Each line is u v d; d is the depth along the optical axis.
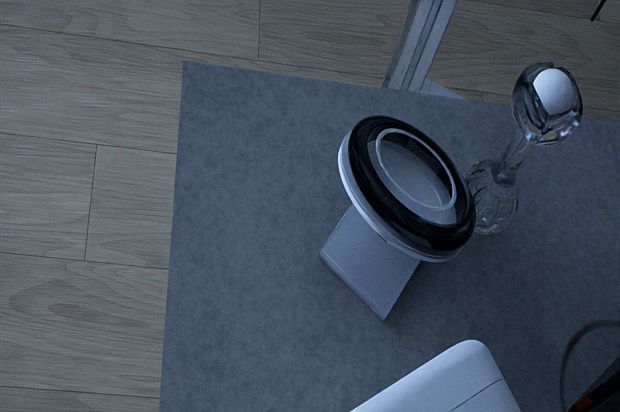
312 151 0.452
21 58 1.486
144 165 1.456
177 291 0.411
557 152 0.481
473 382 0.324
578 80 1.697
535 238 0.458
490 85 1.652
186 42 1.560
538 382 0.428
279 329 0.413
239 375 0.401
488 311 0.437
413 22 0.934
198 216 0.427
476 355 0.330
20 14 1.517
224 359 0.403
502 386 0.331
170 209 1.436
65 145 1.443
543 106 0.361
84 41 1.522
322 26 1.629
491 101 1.639
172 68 1.535
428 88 1.448
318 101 0.464
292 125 0.456
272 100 0.459
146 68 1.525
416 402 0.317
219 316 0.410
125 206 1.423
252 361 0.405
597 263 0.460
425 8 0.911
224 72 0.460
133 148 1.464
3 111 1.444
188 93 0.451
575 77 1.698
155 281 1.386
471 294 0.439
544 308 0.444
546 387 0.428
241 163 0.442
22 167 1.414
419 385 0.320
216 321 0.409
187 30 1.570
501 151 0.474
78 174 1.428
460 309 0.435
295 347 0.411
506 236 0.455
